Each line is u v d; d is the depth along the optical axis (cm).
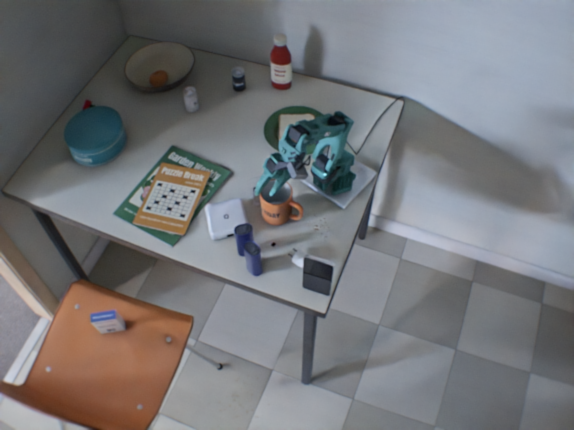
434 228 215.2
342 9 152.4
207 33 180.1
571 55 132.6
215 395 188.6
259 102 167.4
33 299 188.9
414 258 219.0
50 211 145.6
